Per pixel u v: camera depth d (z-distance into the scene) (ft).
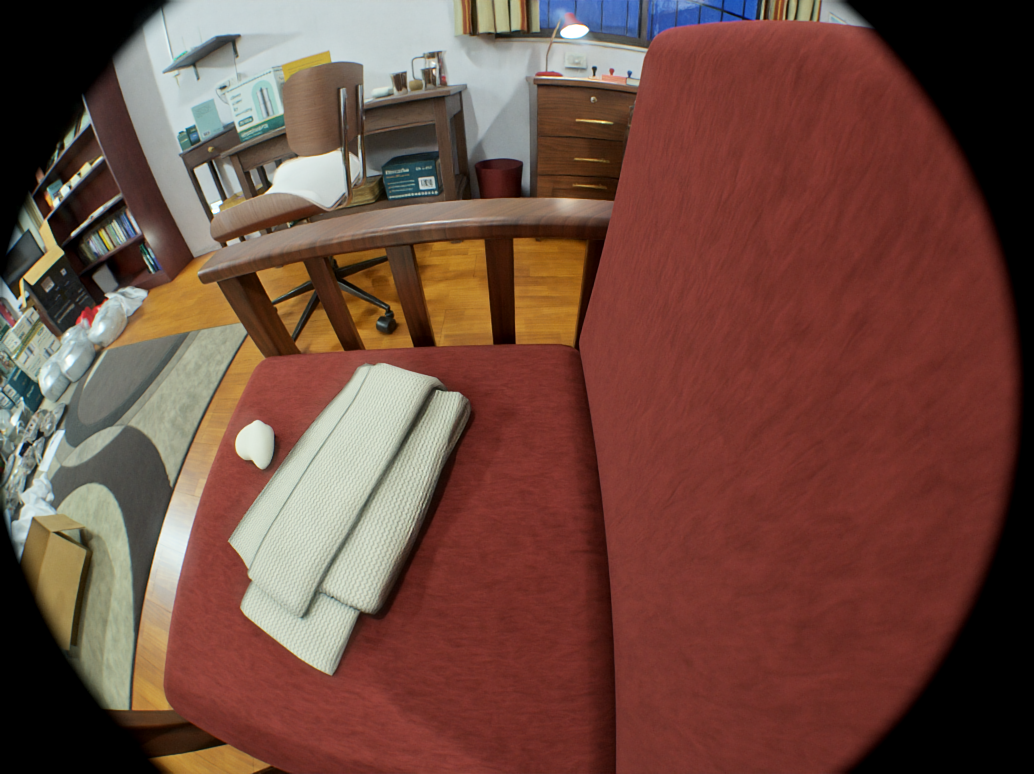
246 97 2.879
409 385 1.272
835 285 0.250
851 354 0.235
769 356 0.374
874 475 0.196
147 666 1.299
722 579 0.415
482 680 0.766
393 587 0.948
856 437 0.226
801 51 0.182
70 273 4.012
